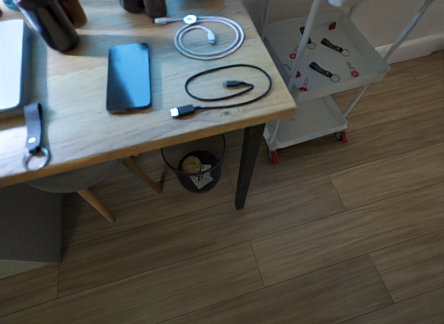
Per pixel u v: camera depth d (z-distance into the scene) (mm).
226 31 482
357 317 893
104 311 899
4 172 347
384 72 817
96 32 480
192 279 947
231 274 955
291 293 927
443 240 1015
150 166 1161
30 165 352
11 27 453
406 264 973
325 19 980
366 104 1328
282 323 884
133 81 411
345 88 827
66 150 363
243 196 902
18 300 916
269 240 1013
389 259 981
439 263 976
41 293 925
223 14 505
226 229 1032
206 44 465
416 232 1028
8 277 950
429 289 935
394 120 1282
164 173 1145
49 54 452
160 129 380
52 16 398
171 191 1106
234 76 429
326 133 1120
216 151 1100
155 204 1079
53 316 893
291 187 1116
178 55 452
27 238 829
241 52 455
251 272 959
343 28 971
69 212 1062
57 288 933
